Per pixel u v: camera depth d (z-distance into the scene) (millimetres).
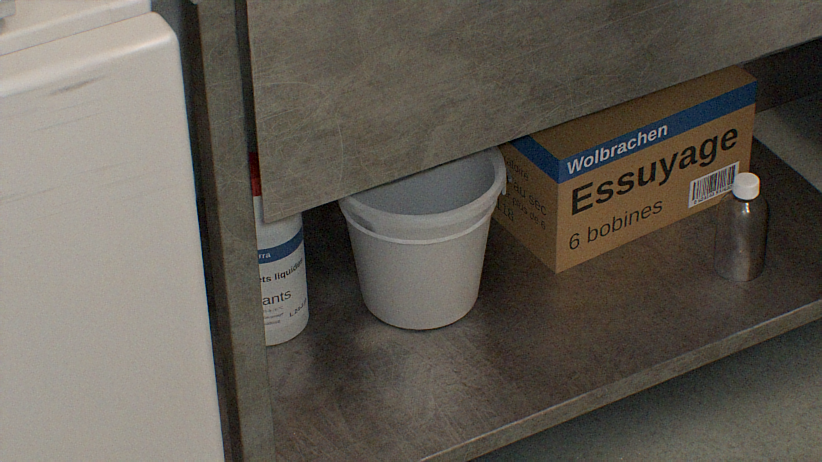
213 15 1699
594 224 2389
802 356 2570
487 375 2259
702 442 2450
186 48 2426
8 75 1595
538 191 2361
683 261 2412
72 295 1736
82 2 1674
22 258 1687
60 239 1696
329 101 1793
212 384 1880
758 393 2517
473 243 2257
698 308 2343
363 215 2202
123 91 1644
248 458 2019
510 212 2441
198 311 1819
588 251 2410
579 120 2356
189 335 1829
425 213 2394
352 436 2185
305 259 2431
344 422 2203
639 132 2346
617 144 2335
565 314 2339
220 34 1713
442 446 2170
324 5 1730
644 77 1974
